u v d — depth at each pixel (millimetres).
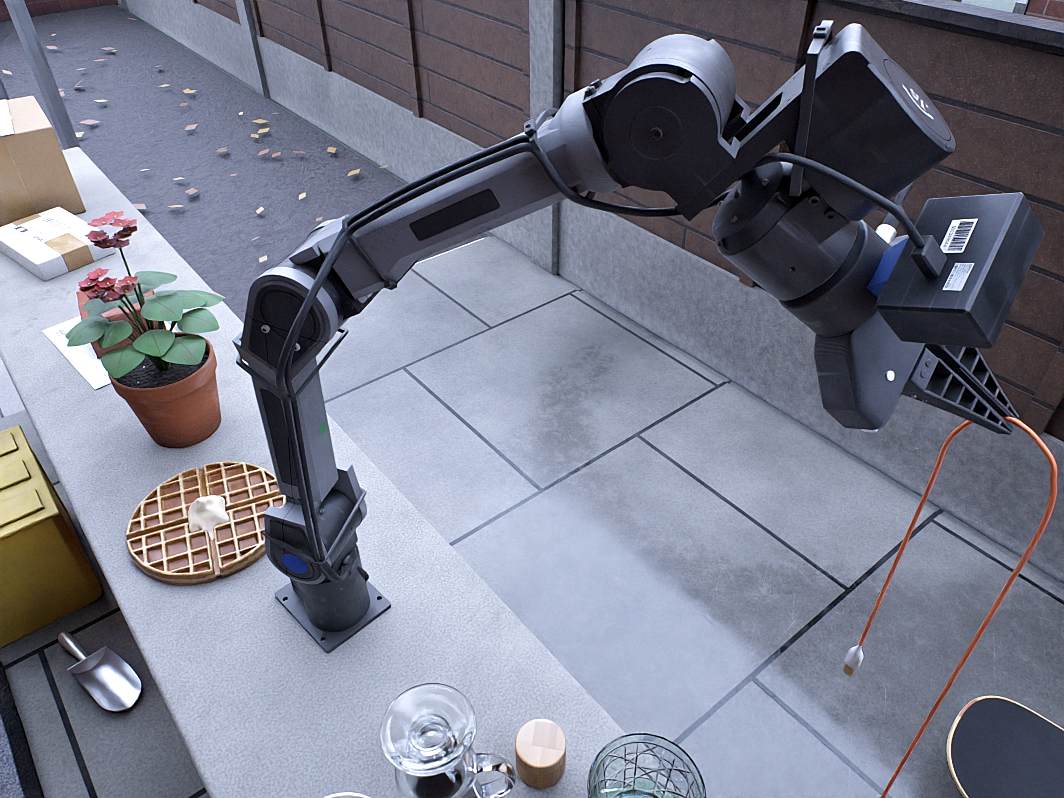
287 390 551
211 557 859
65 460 1001
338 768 694
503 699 743
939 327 367
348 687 754
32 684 1420
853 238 406
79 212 1537
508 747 708
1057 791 1185
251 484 948
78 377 1134
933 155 356
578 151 403
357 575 774
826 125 362
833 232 393
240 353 579
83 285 869
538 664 772
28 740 1339
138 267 1376
